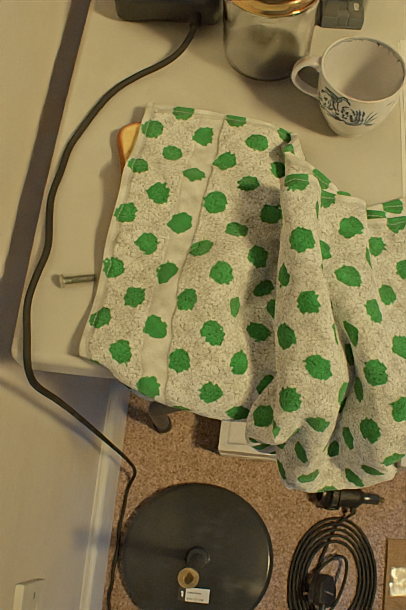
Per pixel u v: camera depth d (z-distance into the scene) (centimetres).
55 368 46.4
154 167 47.1
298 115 51.3
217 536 105.8
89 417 90.3
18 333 45.6
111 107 51.7
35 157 56.1
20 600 60.0
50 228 47.5
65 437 77.1
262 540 105.7
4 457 55.2
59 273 47.0
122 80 52.6
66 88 63.0
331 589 102.5
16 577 60.8
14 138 50.4
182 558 104.6
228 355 43.1
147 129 49.2
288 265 41.7
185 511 107.3
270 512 109.6
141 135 49.0
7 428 55.5
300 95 51.9
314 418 41.1
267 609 104.3
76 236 47.9
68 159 49.9
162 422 105.6
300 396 40.3
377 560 106.6
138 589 103.2
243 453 105.4
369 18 54.7
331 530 107.1
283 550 107.5
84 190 49.2
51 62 57.2
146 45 53.9
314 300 40.2
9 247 52.1
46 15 54.0
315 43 53.8
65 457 77.9
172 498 108.2
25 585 61.2
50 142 60.0
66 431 77.4
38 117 55.6
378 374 40.1
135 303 44.8
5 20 45.2
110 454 101.5
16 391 57.2
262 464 112.4
